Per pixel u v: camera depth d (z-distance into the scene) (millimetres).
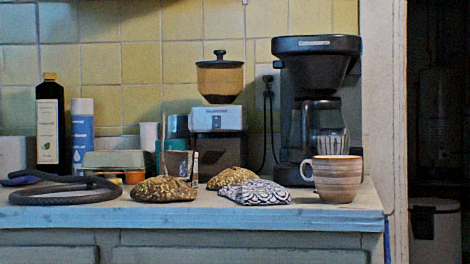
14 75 1793
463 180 7320
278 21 1681
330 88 1372
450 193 7766
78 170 1674
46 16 1775
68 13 1766
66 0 1768
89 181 1361
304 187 1370
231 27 1700
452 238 3465
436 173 7318
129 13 1741
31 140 1746
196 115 1473
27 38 1785
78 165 1674
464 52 7438
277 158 1670
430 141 7361
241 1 1695
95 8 1754
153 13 1731
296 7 1673
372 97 1632
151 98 1736
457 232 3490
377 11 1626
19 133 1794
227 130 1468
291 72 1388
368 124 1634
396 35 1617
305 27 1670
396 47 1618
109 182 1321
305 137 1311
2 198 1267
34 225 1136
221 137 1549
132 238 1154
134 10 1738
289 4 1676
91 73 1760
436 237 3446
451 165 7310
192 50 1717
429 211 3382
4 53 1795
